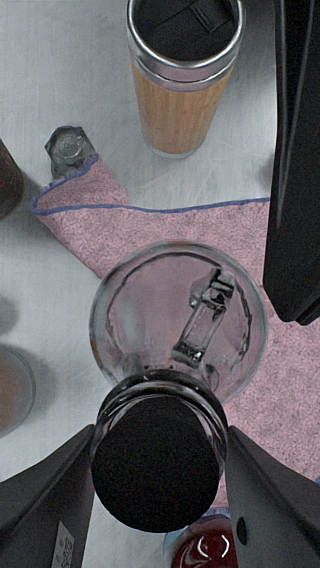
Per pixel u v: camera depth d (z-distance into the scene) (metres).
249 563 0.108
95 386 0.463
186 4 0.351
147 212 0.481
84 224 0.457
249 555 0.107
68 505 0.103
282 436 0.443
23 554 0.073
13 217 0.485
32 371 0.463
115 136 0.501
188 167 0.498
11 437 0.454
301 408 0.451
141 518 0.113
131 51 0.348
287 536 0.078
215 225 0.482
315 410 0.453
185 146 0.466
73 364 0.466
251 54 0.519
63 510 0.098
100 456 0.112
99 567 0.439
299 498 0.083
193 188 0.495
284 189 0.109
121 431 0.110
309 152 0.104
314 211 0.101
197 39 0.349
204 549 0.368
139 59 0.342
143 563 0.441
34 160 0.495
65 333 0.470
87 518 0.125
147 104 0.399
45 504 0.084
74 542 0.110
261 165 0.501
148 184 0.494
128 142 0.500
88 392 0.462
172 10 0.350
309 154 0.104
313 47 0.107
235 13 0.339
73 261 0.480
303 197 0.104
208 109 0.401
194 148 0.485
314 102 0.105
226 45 0.347
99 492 0.113
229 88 0.513
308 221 0.102
